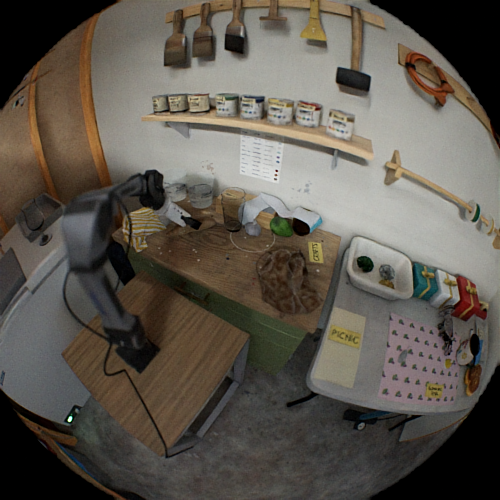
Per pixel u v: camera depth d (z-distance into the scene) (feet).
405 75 1.172
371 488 1.434
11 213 2.475
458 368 1.360
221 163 2.938
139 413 1.362
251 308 2.255
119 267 4.399
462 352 1.338
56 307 2.152
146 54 2.091
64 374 2.334
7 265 1.653
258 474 2.332
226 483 2.168
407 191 1.971
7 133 1.592
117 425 2.741
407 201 2.038
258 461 2.540
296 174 2.554
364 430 2.765
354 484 1.776
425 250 2.238
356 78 1.324
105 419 2.764
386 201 2.187
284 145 2.377
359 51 1.155
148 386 1.550
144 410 1.390
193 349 1.835
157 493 1.722
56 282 2.102
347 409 3.130
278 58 1.689
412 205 2.028
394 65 1.163
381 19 0.710
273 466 2.452
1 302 1.256
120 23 1.611
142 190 1.709
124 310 1.365
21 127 1.912
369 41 1.103
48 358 2.027
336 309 2.078
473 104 0.682
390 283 2.161
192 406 1.471
